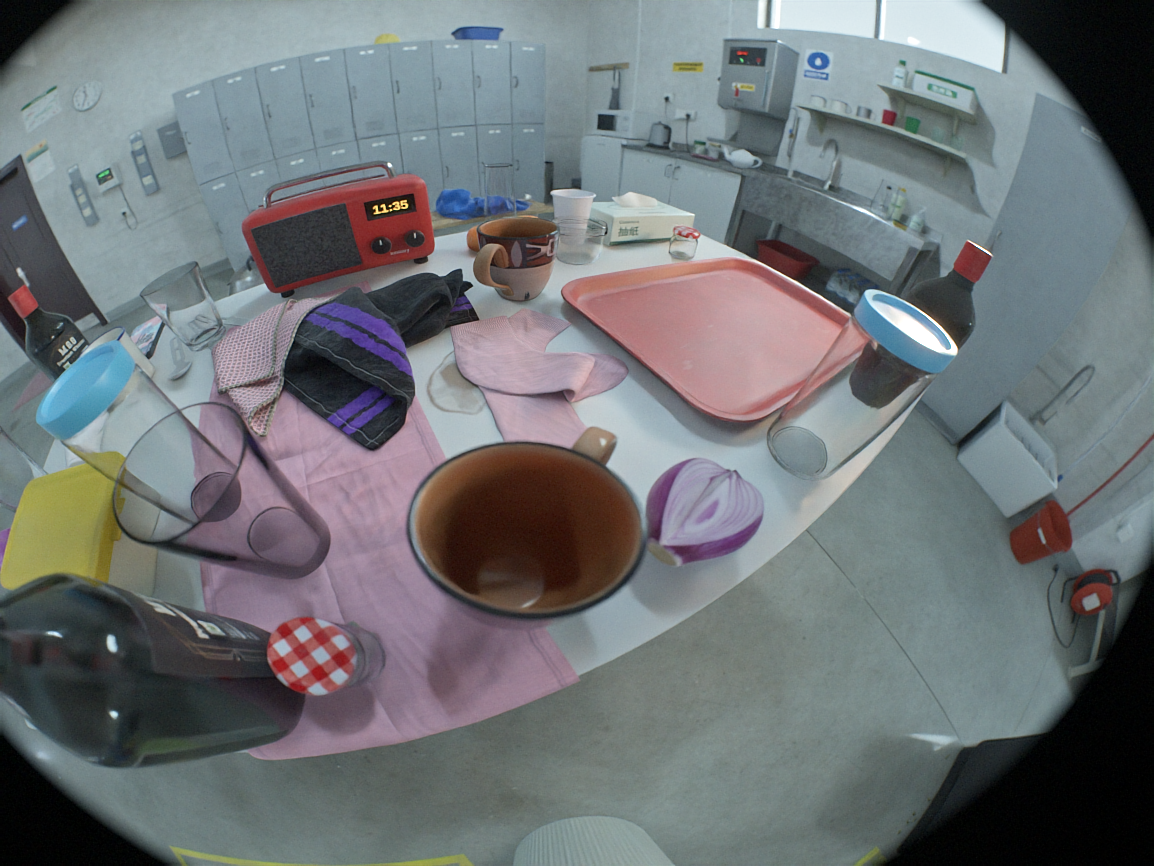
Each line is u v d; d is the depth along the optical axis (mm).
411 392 306
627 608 185
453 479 156
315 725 119
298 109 1541
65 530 123
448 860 220
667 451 270
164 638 70
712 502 193
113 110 855
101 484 157
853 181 1239
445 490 155
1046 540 407
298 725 117
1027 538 514
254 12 852
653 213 550
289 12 993
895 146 888
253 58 1210
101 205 1370
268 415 294
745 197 1513
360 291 356
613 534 153
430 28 1572
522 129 2351
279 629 124
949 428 1045
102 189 1241
